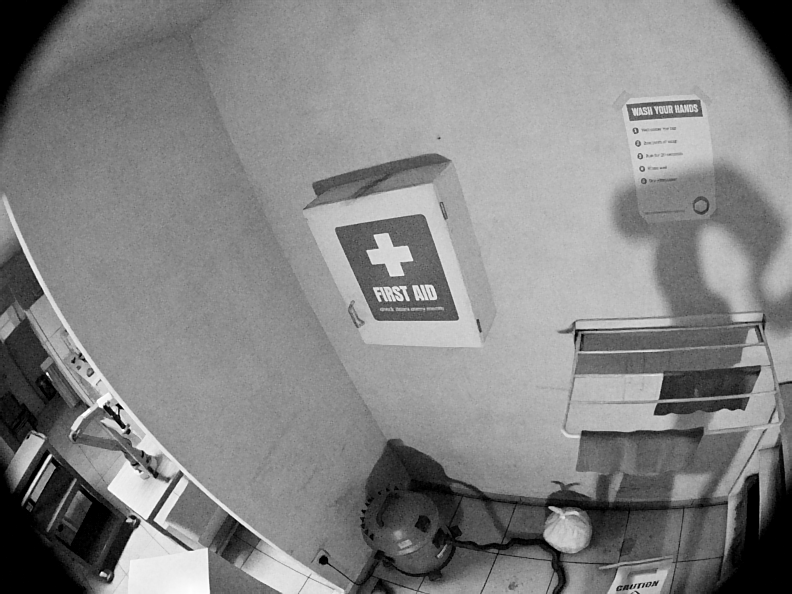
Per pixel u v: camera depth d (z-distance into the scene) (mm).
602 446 746
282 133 1100
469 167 938
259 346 1284
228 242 1193
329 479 1518
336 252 1072
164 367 972
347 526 1579
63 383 3970
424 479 2000
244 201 1249
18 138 554
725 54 486
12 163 551
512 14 672
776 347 757
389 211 925
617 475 1369
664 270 849
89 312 781
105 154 807
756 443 951
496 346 1237
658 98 635
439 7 722
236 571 1152
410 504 1432
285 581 1690
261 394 1273
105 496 2566
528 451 1495
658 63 590
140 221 922
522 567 1441
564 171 839
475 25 720
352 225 995
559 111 763
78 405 4360
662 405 836
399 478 1963
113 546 2016
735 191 645
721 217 698
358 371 1630
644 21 548
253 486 1189
